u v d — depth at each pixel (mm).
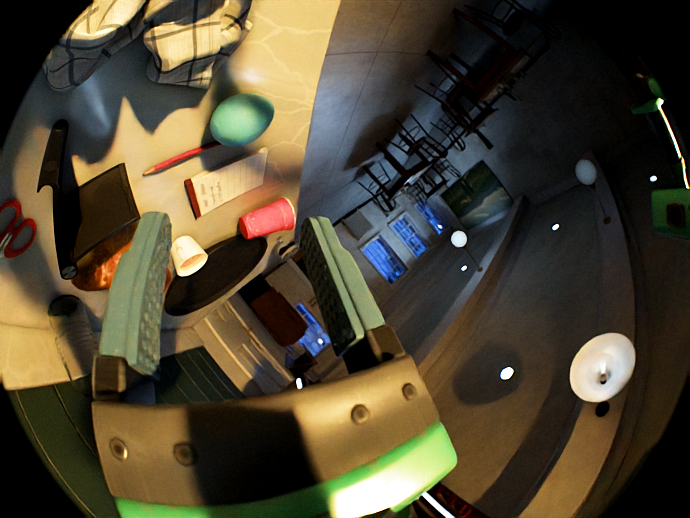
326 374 4468
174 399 358
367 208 6229
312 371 4291
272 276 5084
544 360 1352
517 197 4415
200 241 372
